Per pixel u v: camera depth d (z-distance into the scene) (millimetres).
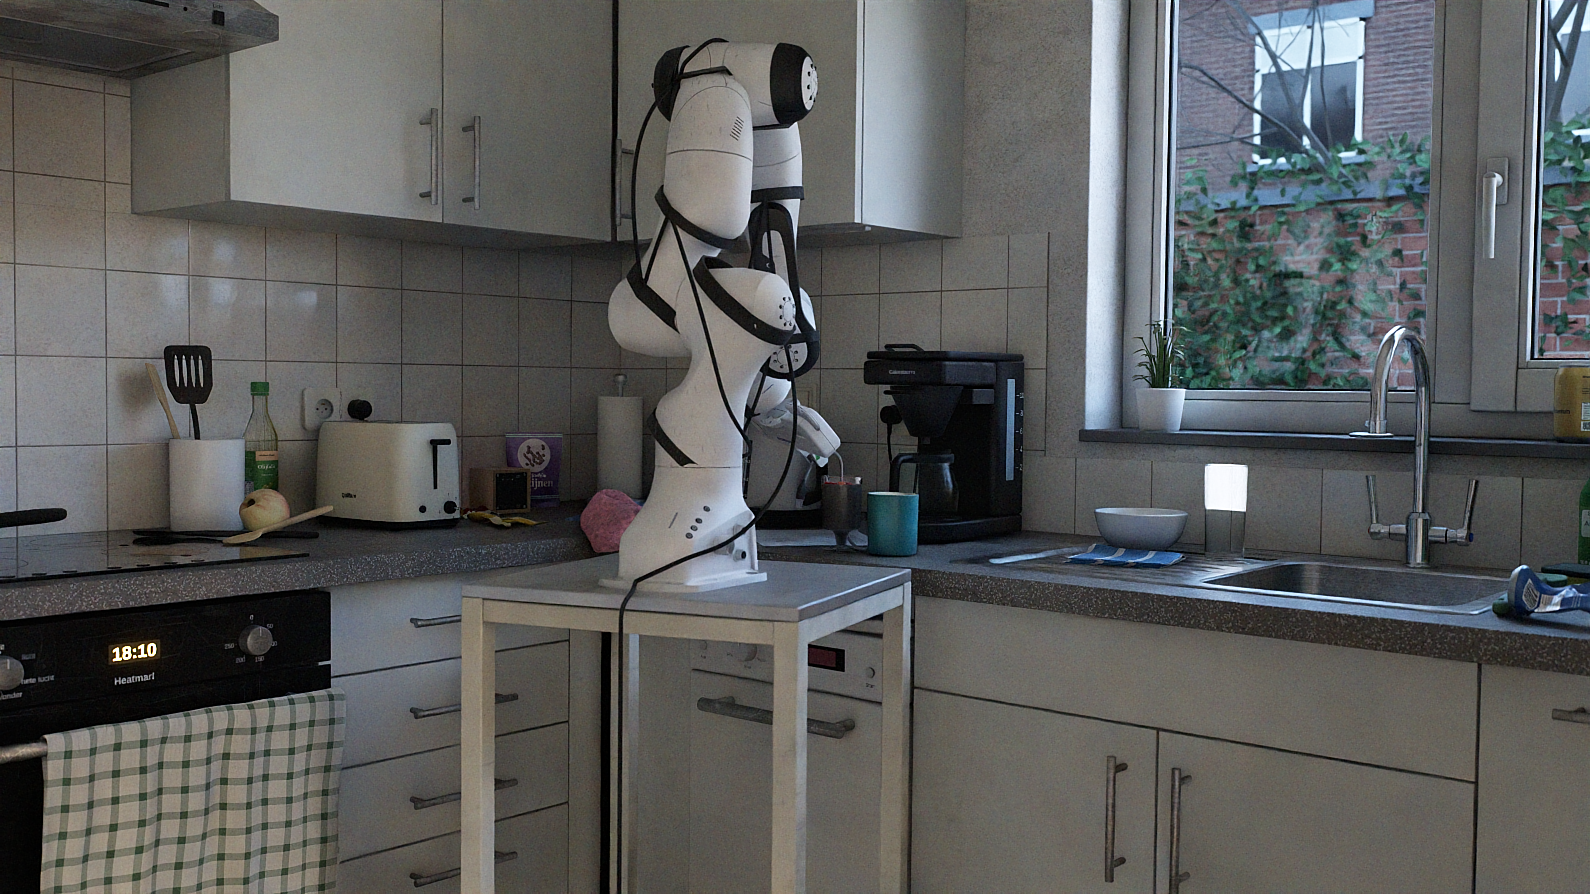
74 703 1945
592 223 2979
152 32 2241
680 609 1698
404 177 2643
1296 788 1873
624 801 2156
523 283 3267
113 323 2589
